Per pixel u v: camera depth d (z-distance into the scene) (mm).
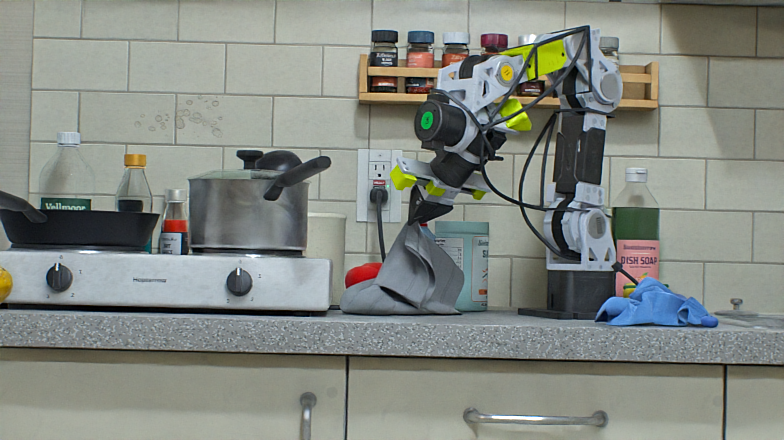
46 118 2743
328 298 2254
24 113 2750
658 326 2221
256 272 2253
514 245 2752
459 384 2172
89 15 2747
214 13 2751
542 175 2478
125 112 2745
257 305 2245
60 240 2290
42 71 2744
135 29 2748
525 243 2752
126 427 2163
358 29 2754
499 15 2758
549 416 2130
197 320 2128
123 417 2164
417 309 2399
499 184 2753
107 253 2301
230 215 2309
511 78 2340
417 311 2400
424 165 2381
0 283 2190
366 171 2745
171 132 2746
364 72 2685
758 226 2759
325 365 2169
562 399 2173
